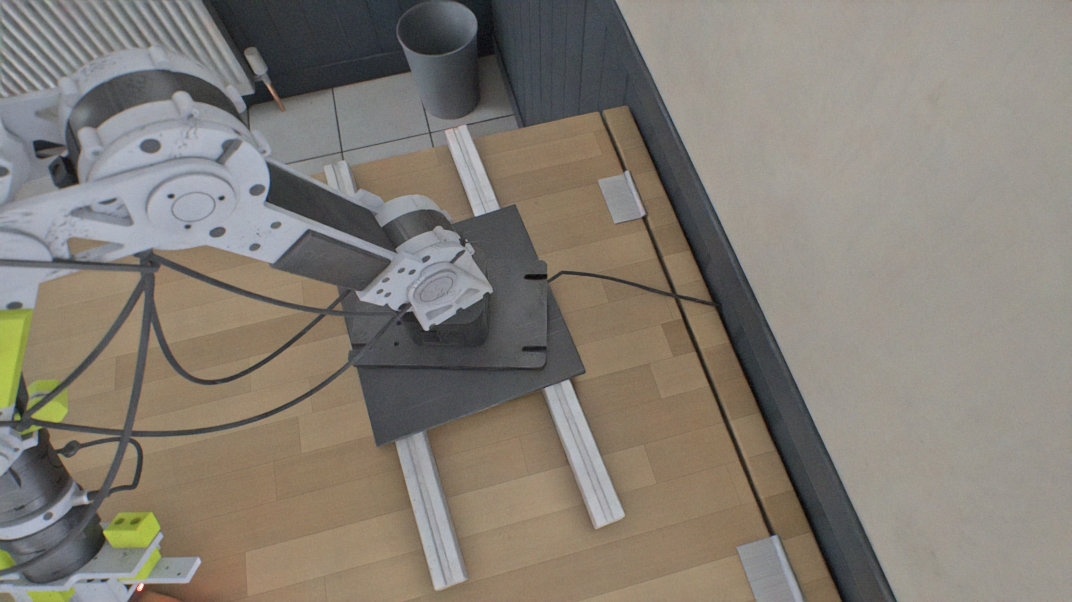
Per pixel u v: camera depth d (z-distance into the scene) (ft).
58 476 1.455
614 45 2.748
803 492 1.967
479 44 6.828
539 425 2.084
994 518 1.165
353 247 1.332
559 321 2.122
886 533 1.543
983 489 1.176
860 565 1.662
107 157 0.860
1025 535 1.099
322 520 1.963
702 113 2.015
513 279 2.161
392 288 1.535
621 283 2.315
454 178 2.547
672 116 2.277
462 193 2.512
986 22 0.932
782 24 1.456
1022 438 1.055
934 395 1.250
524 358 2.030
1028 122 0.905
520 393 2.012
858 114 1.271
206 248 2.423
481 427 2.085
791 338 1.792
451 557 1.815
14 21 4.997
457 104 6.390
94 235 0.916
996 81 0.940
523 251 2.248
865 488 1.591
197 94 0.949
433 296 1.672
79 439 2.095
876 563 1.605
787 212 1.644
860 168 1.307
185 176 0.918
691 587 1.855
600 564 1.889
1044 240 0.926
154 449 2.074
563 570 1.884
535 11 4.270
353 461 2.044
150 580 1.559
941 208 1.112
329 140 6.518
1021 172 0.936
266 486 2.013
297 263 1.254
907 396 1.336
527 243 2.262
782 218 1.677
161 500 2.000
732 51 1.722
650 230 2.431
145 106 0.887
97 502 1.057
